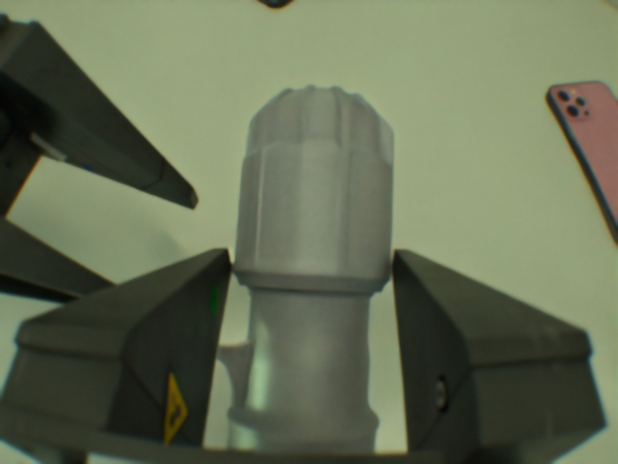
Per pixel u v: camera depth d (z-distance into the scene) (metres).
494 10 0.412
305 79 0.379
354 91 0.371
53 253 0.137
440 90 0.369
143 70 0.396
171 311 0.101
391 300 0.300
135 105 0.379
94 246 0.326
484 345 0.072
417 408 0.110
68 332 0.076
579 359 0.070
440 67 0.380
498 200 0.325
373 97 0.368
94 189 0.347
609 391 0.262
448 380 0.083
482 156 0.341
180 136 0.362
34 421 0.062
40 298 0.160
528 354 0.070
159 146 0.359
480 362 0.070
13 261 0.128
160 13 0.429
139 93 0.384
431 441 0.094
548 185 0.329
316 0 0.422
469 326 0.079
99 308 0.089
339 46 0.394
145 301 0.095
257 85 0.379
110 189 0.346
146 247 0.324
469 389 0.071
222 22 0.416
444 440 0.083
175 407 0.100
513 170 0.335
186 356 0.112
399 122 0.357
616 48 0.391
